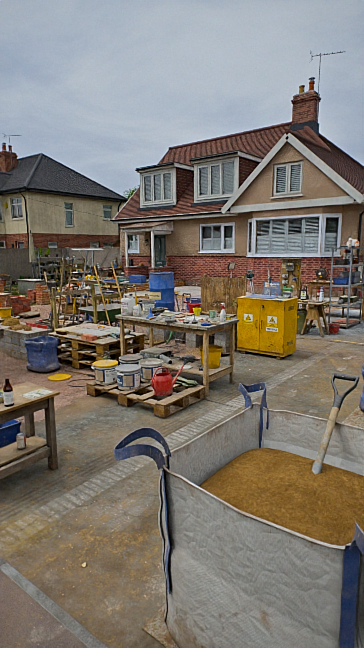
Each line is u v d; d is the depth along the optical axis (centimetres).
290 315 638.0
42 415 434.4
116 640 186.6
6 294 1038.7
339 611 131.7
